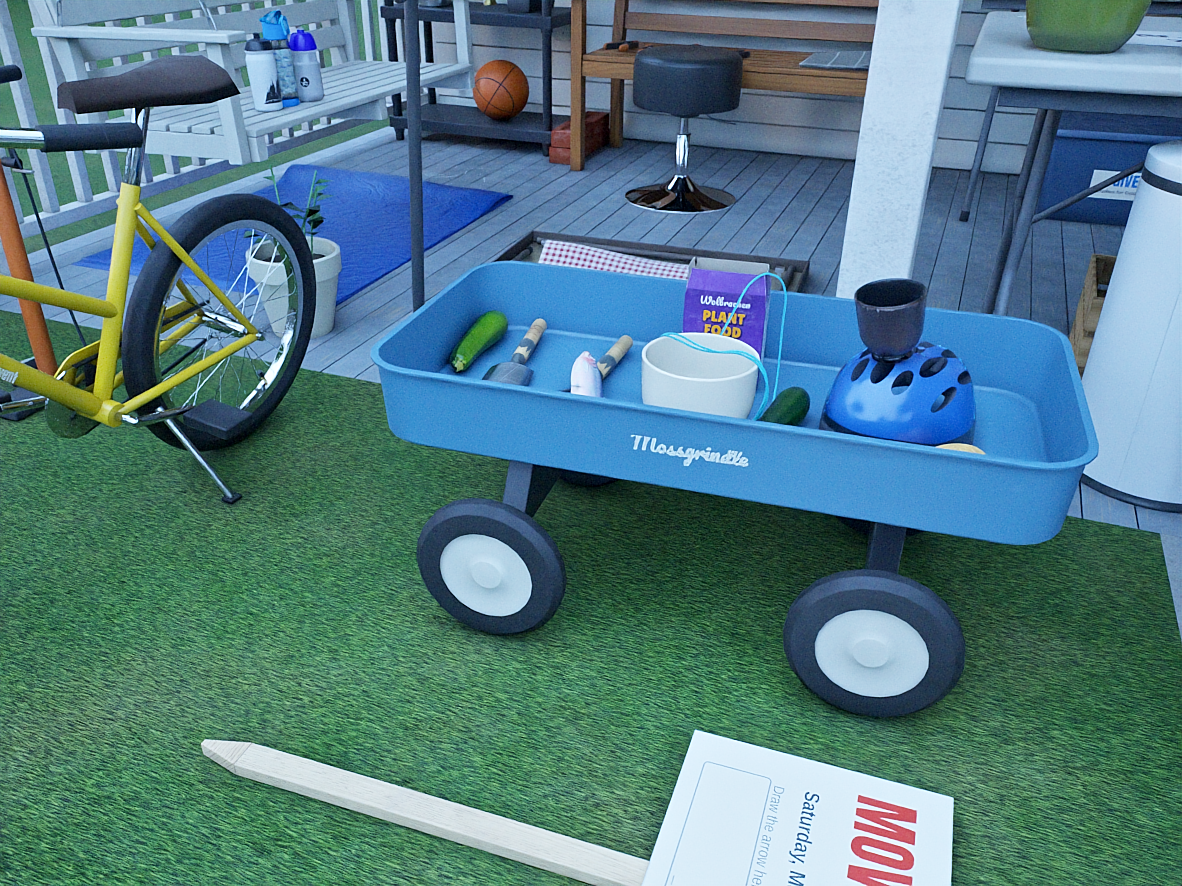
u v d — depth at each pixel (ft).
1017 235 6.355
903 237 5.732
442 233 10.644
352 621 5.039
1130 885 3.779
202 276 5.679
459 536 4.685
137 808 4.022
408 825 3.941
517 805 4.047
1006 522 3.903
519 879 3.750
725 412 4.354
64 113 9.510
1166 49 5.755
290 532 5.722
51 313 8.538
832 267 9.860
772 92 13.697
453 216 11.176
